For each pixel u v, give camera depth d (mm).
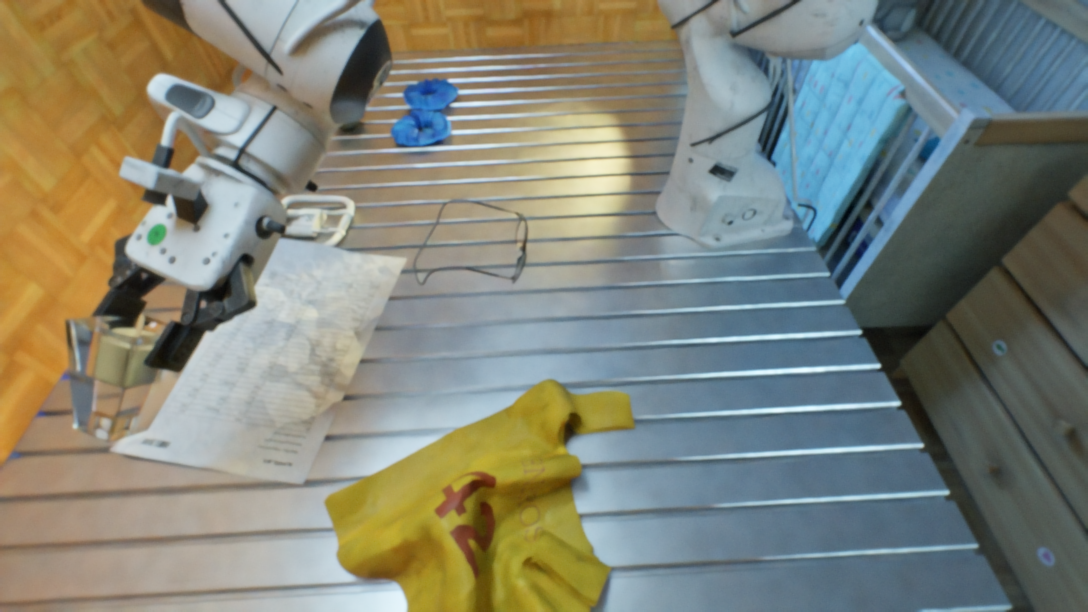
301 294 744
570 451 581
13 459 591
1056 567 1076
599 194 881
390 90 1125
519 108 1064
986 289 1229
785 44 553
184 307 398
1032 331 1114
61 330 666
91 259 716
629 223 827
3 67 610
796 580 493
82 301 698
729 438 587
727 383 633
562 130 1007
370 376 652
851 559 514
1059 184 1136
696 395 624
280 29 350
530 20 1201
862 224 1905
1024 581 1152
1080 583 1028
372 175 926
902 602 479
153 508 551
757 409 610
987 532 1315
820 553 507
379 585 509
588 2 1176
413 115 1011
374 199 882
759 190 748
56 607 503
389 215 853
